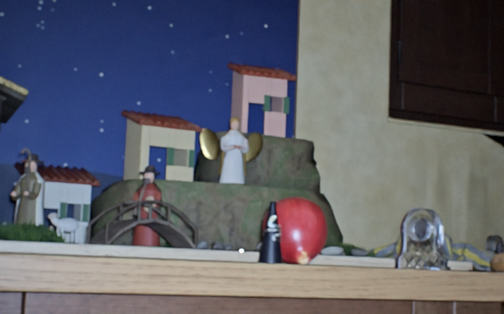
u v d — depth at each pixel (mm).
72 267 766
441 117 1883
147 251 931
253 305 904
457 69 1870
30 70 1362
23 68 1358
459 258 1399
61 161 1370
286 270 856
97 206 1293
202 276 817
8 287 742
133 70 1434
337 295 877
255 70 1413
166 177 1301
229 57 1511
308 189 1389
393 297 906
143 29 1448
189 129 1310
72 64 1391
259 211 1273
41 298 813
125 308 846
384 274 903
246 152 1312
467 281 948
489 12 1925
